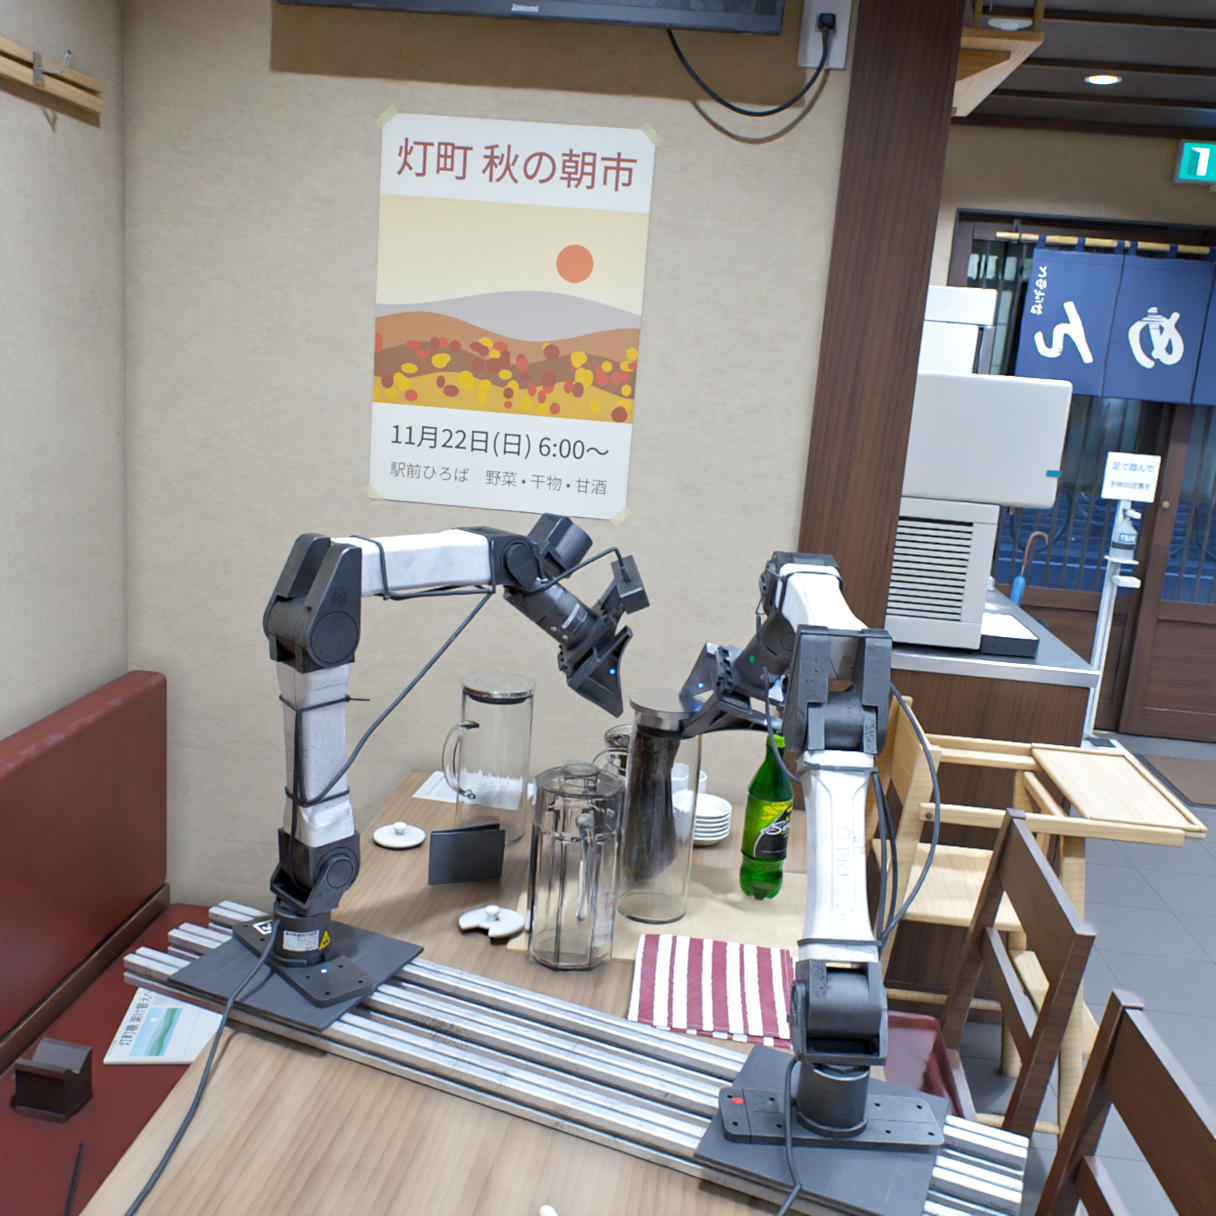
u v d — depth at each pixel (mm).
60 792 1727
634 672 2004
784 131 1813
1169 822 2053
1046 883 1617
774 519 1934
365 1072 1204
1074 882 2069
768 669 1452
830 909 1116
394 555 1279
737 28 1679
